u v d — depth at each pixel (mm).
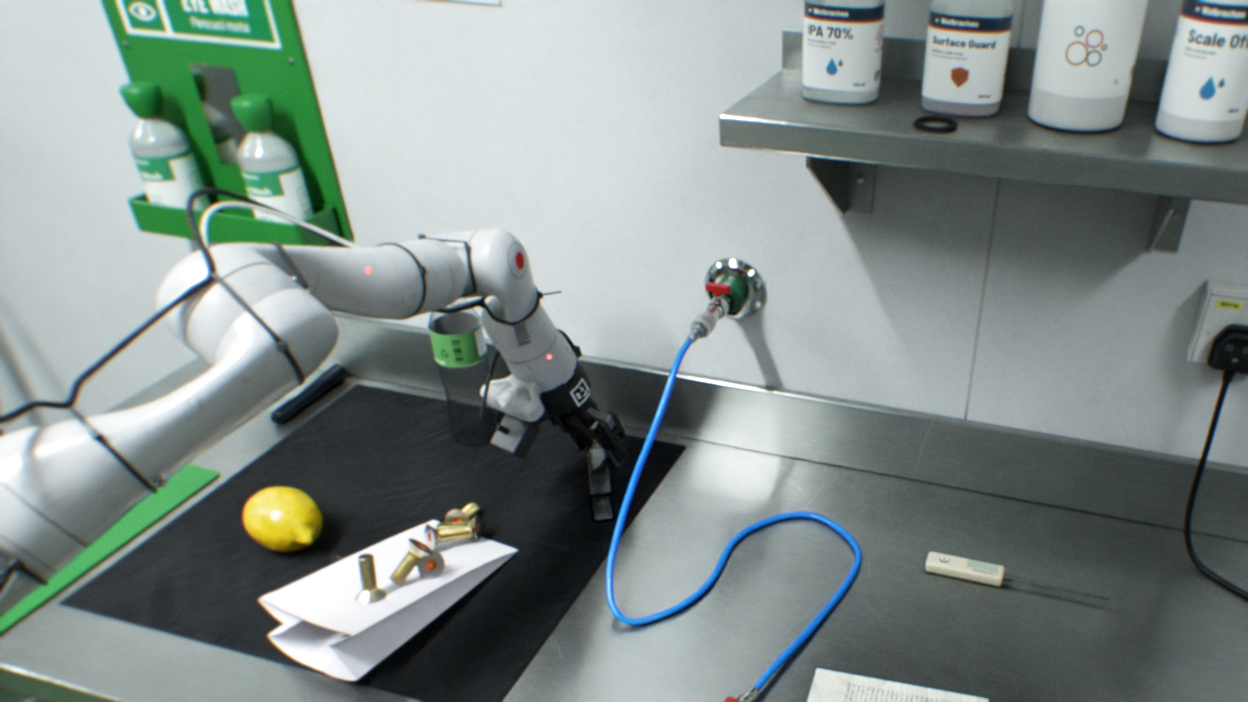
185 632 1053
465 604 1097
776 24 1052
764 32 1061
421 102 1230
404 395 1463
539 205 1264
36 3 1316
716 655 1042
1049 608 1111
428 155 1271
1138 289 1099
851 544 1191
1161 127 891
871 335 1230
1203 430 1171
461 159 1260
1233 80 840
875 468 1317
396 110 1247
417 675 1009
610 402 1387
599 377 1367
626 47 1114
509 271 1022
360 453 1336
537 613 1087
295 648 1030
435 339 1259
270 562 1149
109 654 1027
